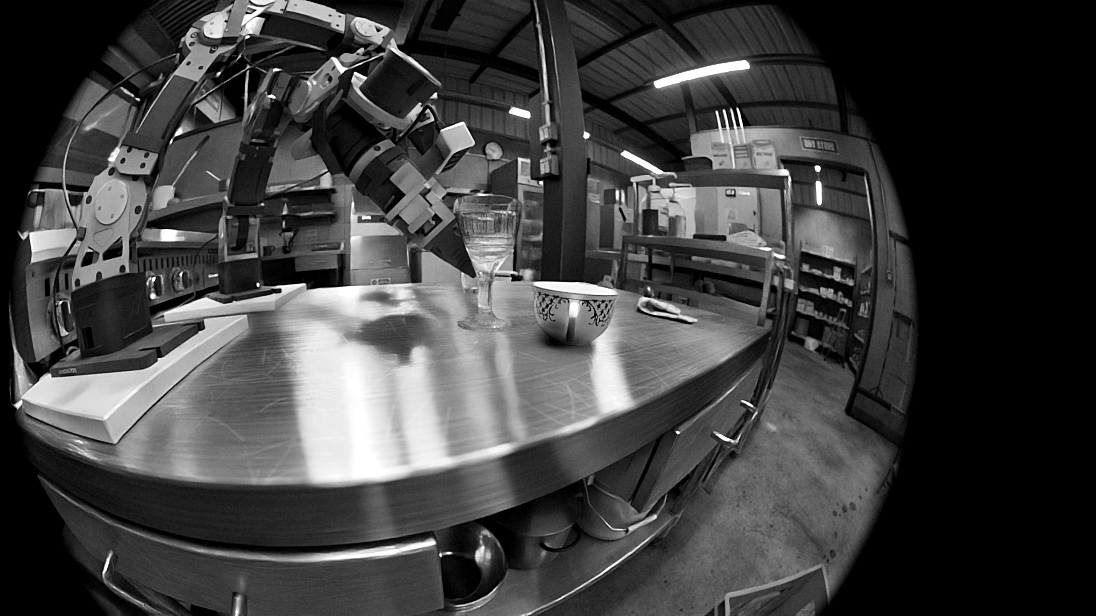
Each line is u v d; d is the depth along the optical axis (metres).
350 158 0.215
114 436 0.058
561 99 0.854
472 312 0.389
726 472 0.745
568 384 0.176
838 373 1.180
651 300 0.415
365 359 0.212
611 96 2.876
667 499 0.722
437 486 0.107
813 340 2.090
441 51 2.154
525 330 0.303
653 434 0.171
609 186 4.317
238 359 0.195
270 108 0.283
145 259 0.342
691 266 1.025
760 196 1.368
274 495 0.082
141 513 0.053
